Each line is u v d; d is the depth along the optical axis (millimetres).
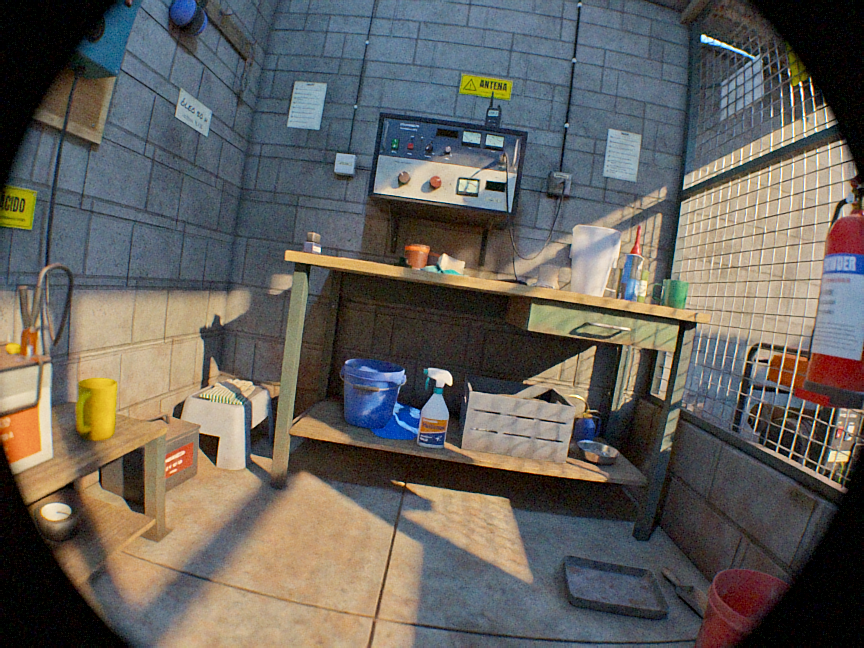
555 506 1400
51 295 834
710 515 1066
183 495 1097
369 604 824
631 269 1275
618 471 1280
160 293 1252
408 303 1613
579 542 1179
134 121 1001
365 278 1613
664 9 1540
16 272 719
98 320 1000
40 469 581
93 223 934
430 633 765
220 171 1480
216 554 886
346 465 1497
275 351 1696
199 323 1505
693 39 1507
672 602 912
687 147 1540
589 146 1596
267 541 977
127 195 1035
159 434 875
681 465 1266
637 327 1163
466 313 1607
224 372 1711
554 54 1576
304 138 1636
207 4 1090
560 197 1617
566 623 830
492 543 1128
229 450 1311
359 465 1514
